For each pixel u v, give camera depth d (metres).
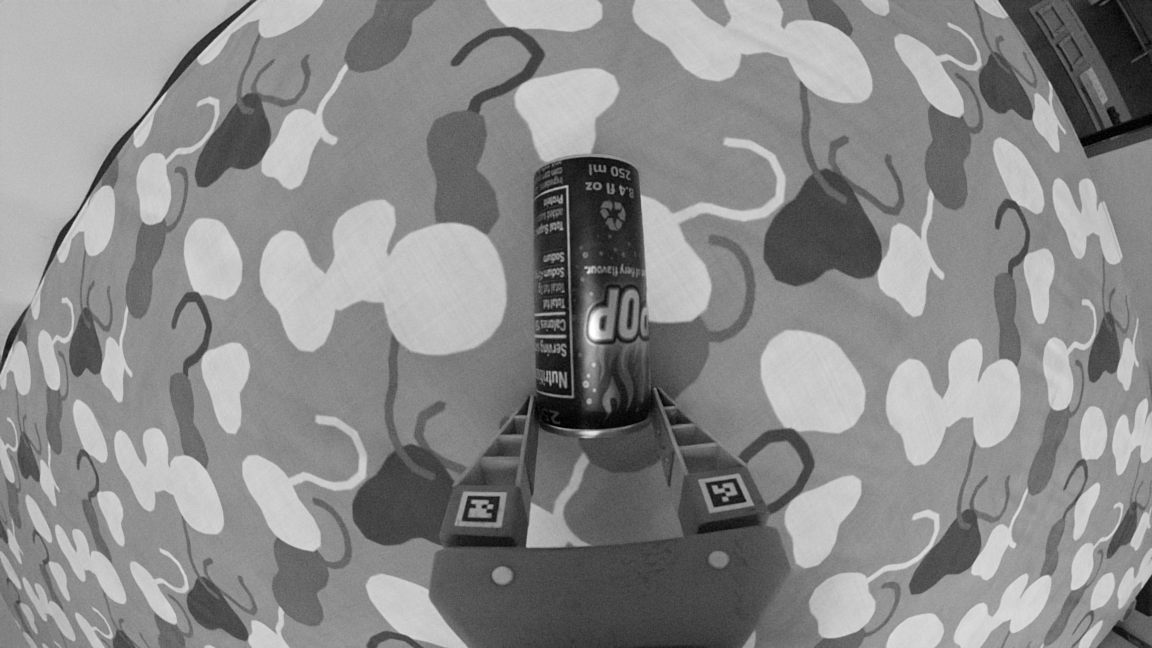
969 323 0.207
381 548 0.214
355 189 0.212
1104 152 0.508
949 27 0.204
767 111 0.208
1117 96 1.049
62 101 0.146
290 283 0.213
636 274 0.166
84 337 0.218
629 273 0.163
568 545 0.212
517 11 0.210
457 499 0.119
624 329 0.161
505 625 0.074
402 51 0.211
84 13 0.121
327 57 0.212
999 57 0.203
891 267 0.208
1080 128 1.069
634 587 0.084
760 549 0.089
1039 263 0.205
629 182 0.166
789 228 0.209
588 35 0.209
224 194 0.214
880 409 0.209
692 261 0.210
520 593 0.083
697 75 0.209
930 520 0.209
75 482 0.221
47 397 0.221
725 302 0.210
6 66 0.096
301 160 0.212
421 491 0.213
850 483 0.210
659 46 0.209
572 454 0.212
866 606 0.210
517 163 0.211
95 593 0.223
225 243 0.214
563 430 0.162
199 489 0.217
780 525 0.211
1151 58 1.024
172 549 0.218
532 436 0.160
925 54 0.205
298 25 0.212
